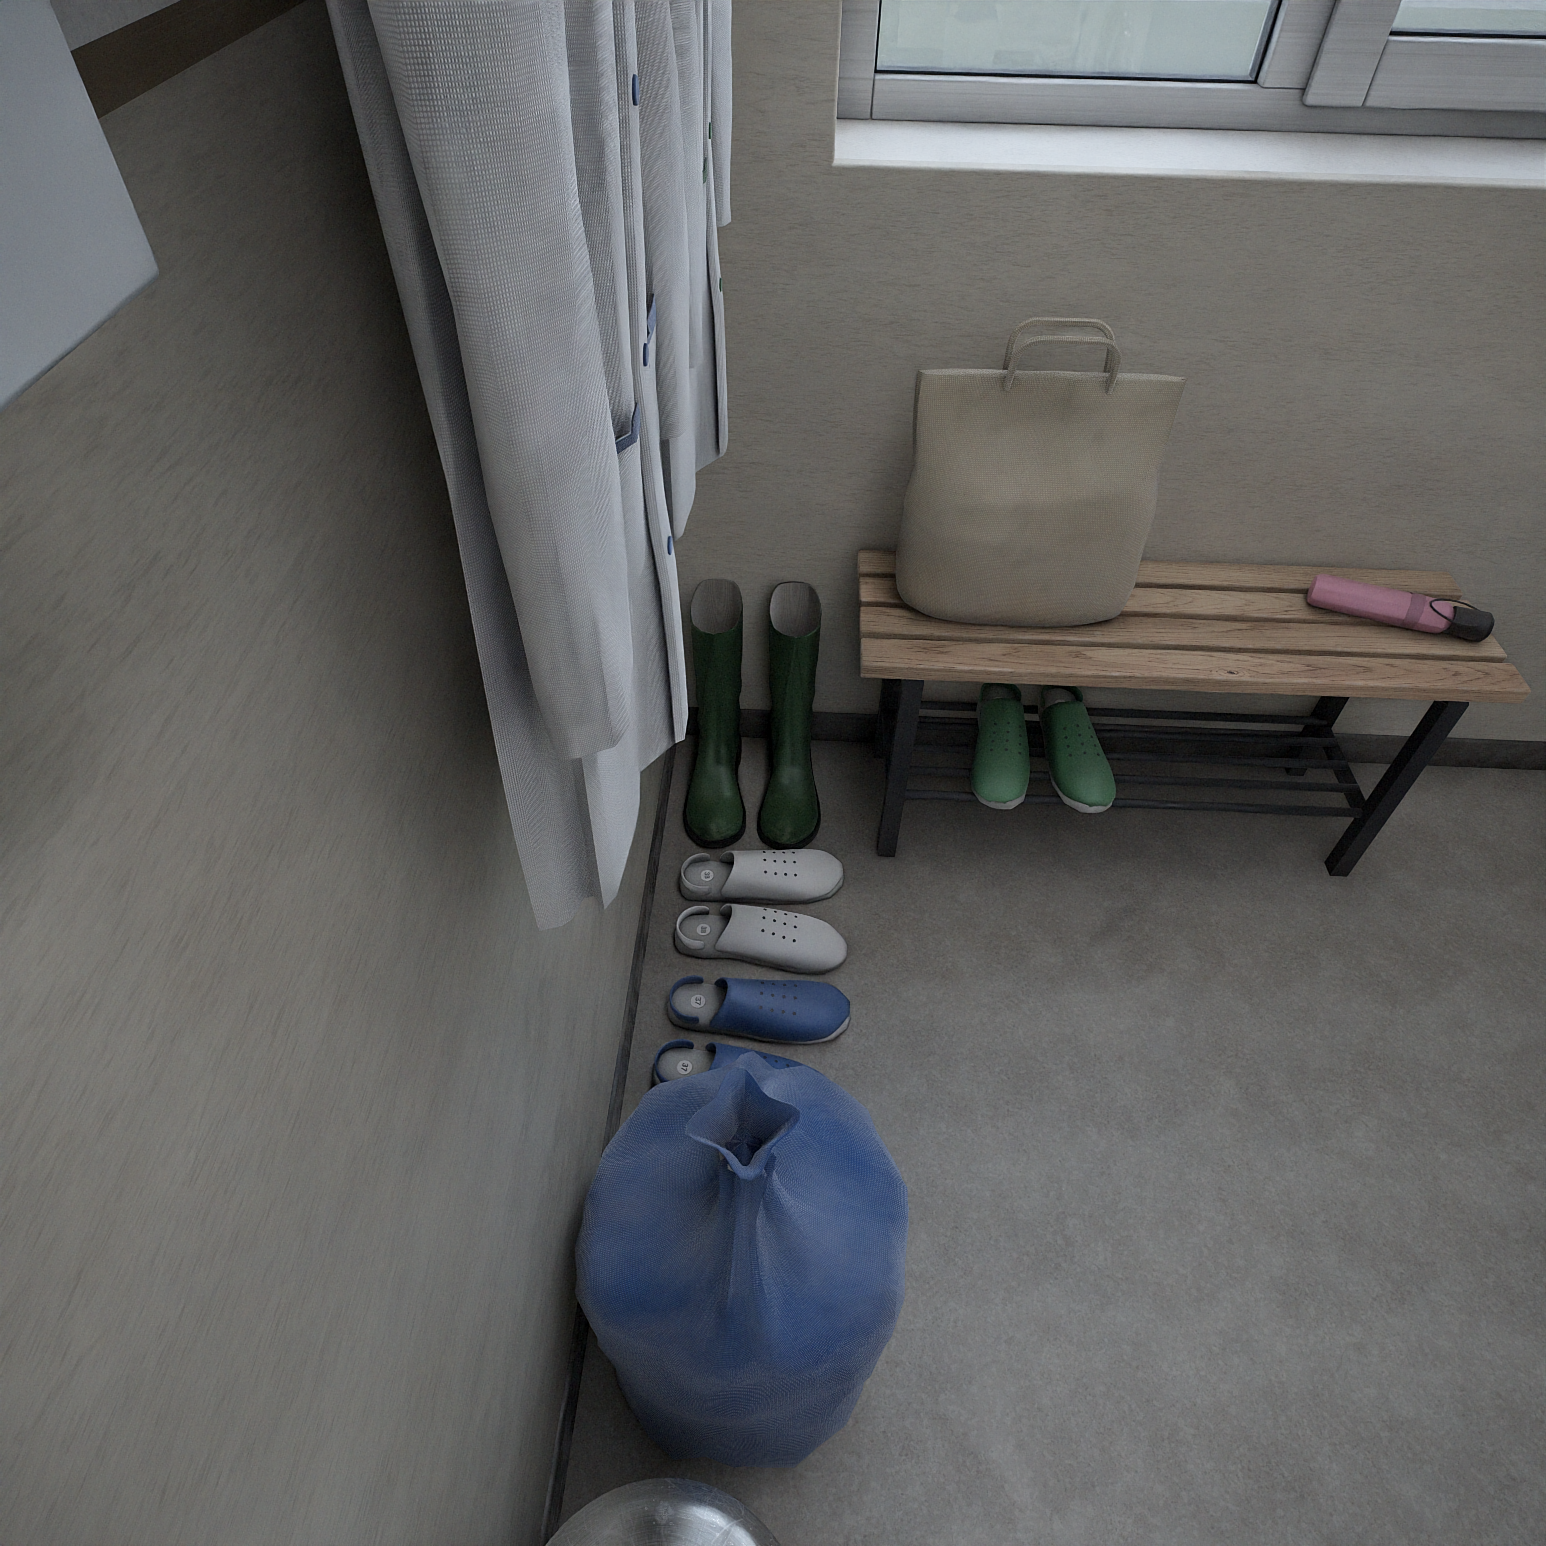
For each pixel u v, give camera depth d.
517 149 0.330
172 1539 0.393
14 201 0.187
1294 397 1.430
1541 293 1.313
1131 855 1.781
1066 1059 1.511
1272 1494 1.147
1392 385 1.411
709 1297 0.946
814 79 1.176
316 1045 0.497
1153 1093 1.476
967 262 1.317
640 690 0.717
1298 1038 1.540
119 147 0.330
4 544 0.289
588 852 0.659
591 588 0.457
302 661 0.467
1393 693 1.435
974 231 1.289
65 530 0.313
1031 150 1.296
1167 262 1.306
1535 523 1.559
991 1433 1.183
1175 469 1.519
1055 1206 1.363
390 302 0.548
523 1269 0.936
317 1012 0.497
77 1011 0.327
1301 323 1.355
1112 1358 1.239
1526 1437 1.188
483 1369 0.817
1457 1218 1.360
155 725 0.361
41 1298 0.316
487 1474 0.842
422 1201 0.658
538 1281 0.999
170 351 0.361
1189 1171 1.398
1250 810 1.668
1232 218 1.265
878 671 1.447
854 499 1.581
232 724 0.411
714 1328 0.932
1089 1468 1.161
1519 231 1.261
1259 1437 1.184
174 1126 0.383
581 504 0.432
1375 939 1.666
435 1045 0.670
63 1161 0.323
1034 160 1.268
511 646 0.529
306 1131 0.491
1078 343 1.220
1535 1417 1.202
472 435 0.450
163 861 0.369
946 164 1.246
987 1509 1.133
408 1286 0.638
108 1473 0.352
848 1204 1.038
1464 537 1.582
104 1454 0.350
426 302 0.402
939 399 1.300
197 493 0.380
